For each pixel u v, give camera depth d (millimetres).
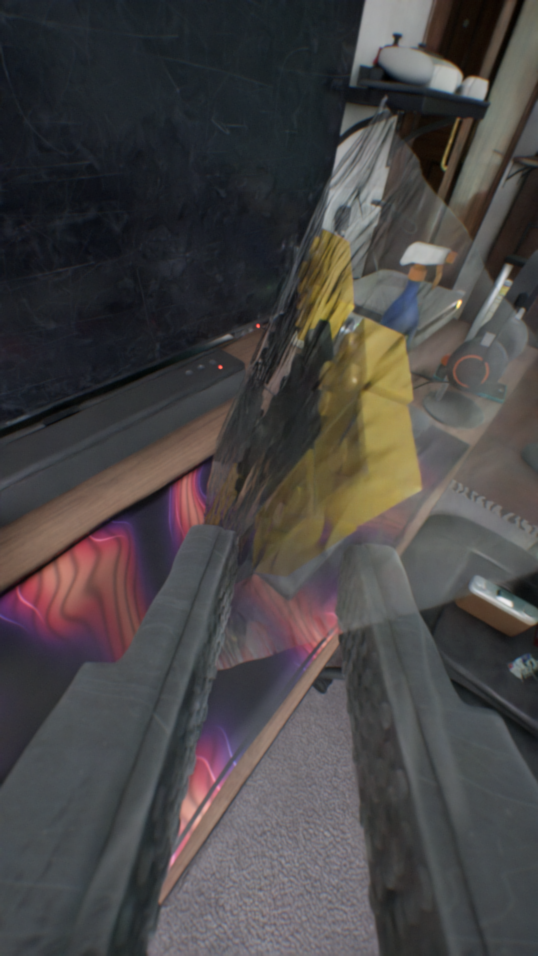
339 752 885
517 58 1388
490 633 647
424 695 50
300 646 373
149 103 392
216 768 300
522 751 362
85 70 339
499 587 633
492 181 1618
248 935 681
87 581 396
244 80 456
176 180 461
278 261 696
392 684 52
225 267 603
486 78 1460
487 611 639
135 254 474
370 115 790
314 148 606
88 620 369
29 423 574
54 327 448
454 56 2370
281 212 630
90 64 339
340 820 802
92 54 337
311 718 927
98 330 495
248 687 343
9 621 361
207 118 447
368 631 64
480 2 2184
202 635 57
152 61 374
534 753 363
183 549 76
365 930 699
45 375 473
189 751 56
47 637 355
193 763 58
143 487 497
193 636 56
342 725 923
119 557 420
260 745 316
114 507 470
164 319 568
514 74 1414
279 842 769
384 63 600
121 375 567
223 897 709
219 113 455
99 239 431
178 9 366
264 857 752
